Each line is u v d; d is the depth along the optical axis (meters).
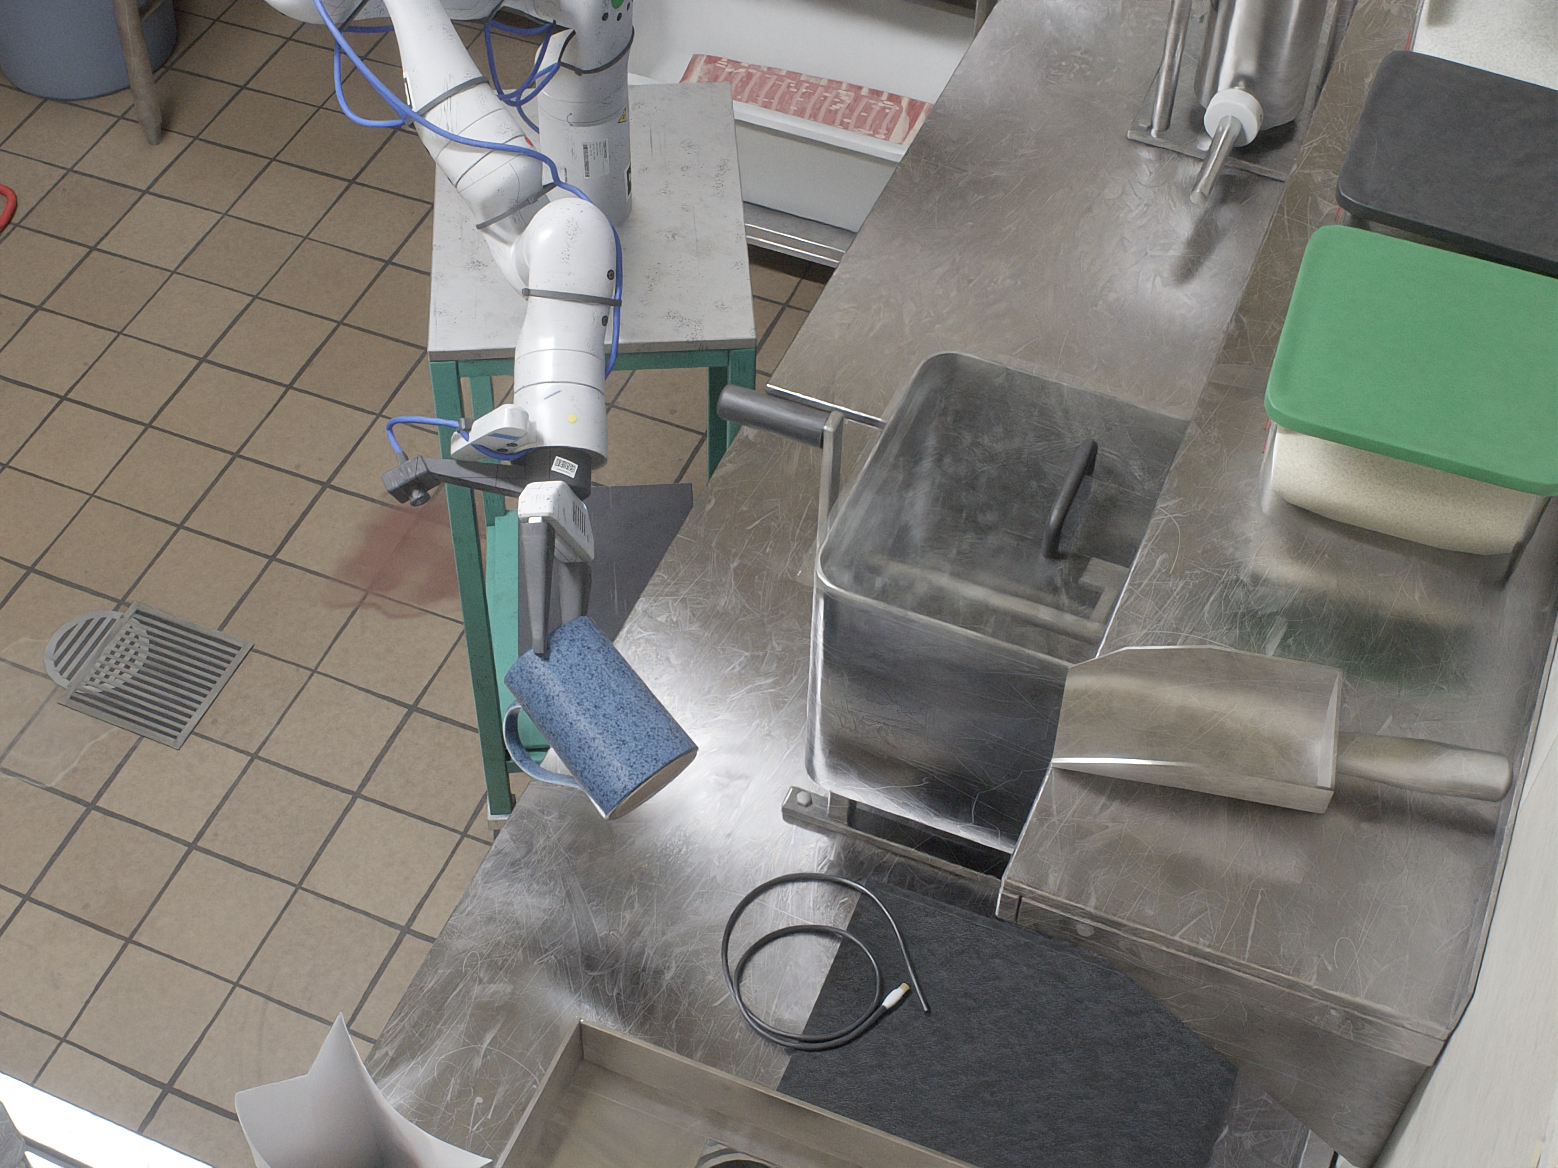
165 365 3.460
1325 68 2.453
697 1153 1.252
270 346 3.489
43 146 3.813
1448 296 1.345
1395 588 1.325
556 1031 1.708
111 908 2.818
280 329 3.515
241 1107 1.376
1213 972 1.175
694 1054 1.698
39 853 2.869
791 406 1.665
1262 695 1.248
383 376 3.448
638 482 3.309
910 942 1.760
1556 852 0.978
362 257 3.627
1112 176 2.383
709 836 1.827
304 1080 1.378
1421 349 1.314
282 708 3.029
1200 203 2.276
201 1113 2.634
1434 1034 1.137
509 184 1.712
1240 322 1.474
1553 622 1.261
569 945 1.758
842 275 2.272
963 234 2.316
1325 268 1.359
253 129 3.844
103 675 3.057
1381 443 1.263
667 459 3.340
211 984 2.749
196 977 2.755
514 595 2.879
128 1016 2.717
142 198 3.722
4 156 3.795
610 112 2.194
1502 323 1.330
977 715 1.620
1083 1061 1.693
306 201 3.718
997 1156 1.641
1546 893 0.966
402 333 3.511
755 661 1.946
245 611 3.139
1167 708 1.257
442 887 2.848
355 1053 1.423
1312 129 1.611
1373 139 1.444
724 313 2.228
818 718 1.706
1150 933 1.172
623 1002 1.726
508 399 3.418
